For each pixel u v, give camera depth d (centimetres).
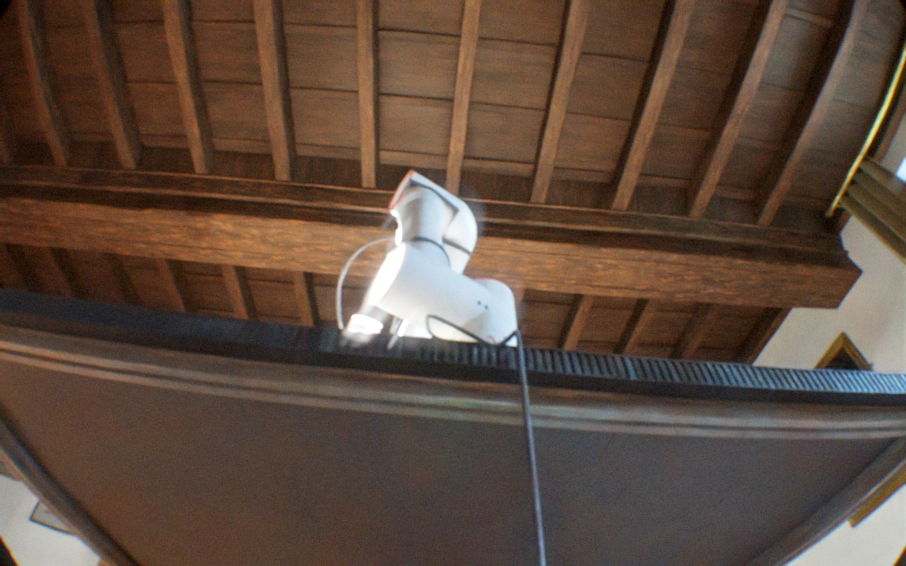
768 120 208.9
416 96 204.9
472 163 223.2
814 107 192.3
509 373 57.8
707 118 209.3
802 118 200.3
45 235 209.1
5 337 56.2
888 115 195.4
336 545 101.6
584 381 58.2
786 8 175.4
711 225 228.4
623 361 60.7
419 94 204.3
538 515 39.5
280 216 203.4
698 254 211.3
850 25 167.8
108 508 100.0
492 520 89.3
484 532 93.2
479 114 209.8
